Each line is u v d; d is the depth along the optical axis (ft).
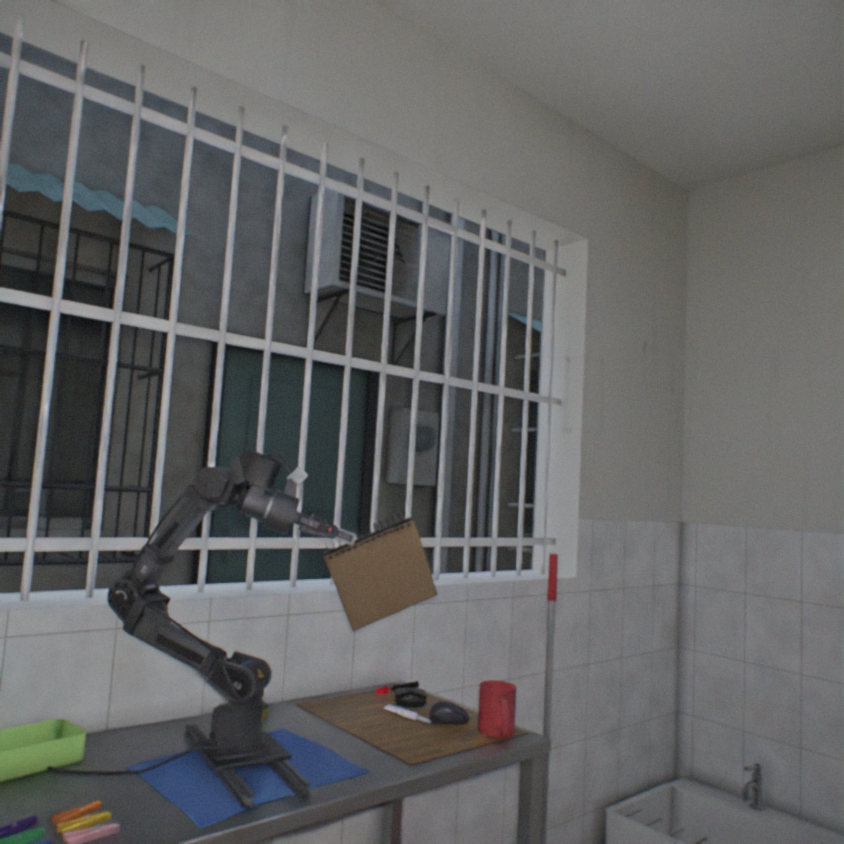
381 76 6.419
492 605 7.099
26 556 4.714
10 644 4.365
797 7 6.179
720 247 9.464
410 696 5.632
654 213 9.310
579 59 7.085
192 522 4.462
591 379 8.295
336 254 12.105
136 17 5.004
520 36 6.781
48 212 10.293
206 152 11.898
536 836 4.942
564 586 7.840
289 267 12.851
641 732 8.696
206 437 11.619
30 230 10.132
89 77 10.727
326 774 4.174
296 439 12.668
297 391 12.716
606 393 8.477
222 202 12.053
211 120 11.977
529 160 7.713
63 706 4.545
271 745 4.345
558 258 8.675
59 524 10.538
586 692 8.025
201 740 4.362
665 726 9.045
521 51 7.010
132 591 4.385
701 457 9.359
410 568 4.728
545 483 8.182
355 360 6.505
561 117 8.104
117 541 5.096
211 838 3.396
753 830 7.947
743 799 8.018
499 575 7.730
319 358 6.255
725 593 8.926
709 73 7.193
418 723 5.168
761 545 8.651
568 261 8.550
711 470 9.235
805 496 8.325
